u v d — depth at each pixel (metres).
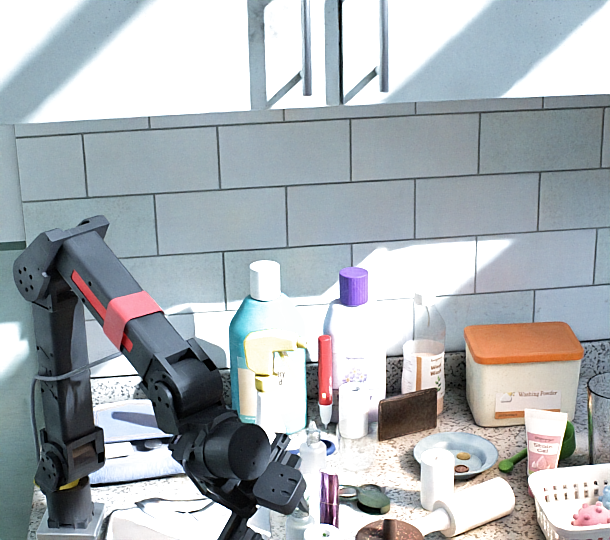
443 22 1.499
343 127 1.834
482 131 1.864
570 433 1.790
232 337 1.806
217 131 1.816
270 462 1.357
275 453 1.447
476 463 1.764
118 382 1.924
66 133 1.786
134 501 1.696
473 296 1.961
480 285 1.955
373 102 1.524
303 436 1.862
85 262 1.400
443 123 1.852
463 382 2.001
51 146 1.789
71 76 1.466
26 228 1.828
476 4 1.496
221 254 1.882
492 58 1.523
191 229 1.862
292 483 1.336
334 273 1.916
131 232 1.851
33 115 1.477
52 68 1.459
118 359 1.923
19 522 2.019
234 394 1.841
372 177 1.868
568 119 1.874
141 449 1.779
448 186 1.889
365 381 1.866
